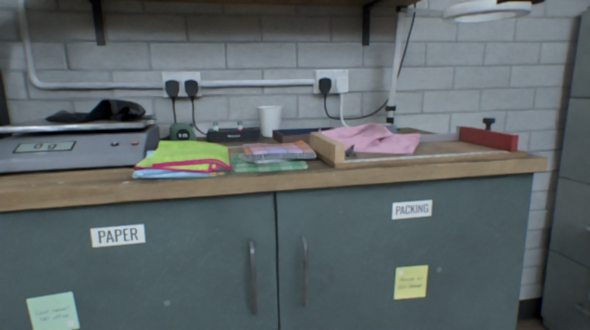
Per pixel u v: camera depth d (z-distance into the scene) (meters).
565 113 1.568
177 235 0.729
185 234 0.732
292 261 0.788
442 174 0.793
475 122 1.495
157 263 0.733
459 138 1.004
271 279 0.787
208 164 0.723
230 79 1.280
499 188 0.851
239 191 0.715
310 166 0.790
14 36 1.135
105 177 0.729
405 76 1.400
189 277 0.751
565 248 1.550
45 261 0.691
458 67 1.434
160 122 1.264
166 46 1.220
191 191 0.697
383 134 1.028
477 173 0.809
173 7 1.202
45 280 0.698
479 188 0.841
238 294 0.779
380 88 1.390
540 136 1.567
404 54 1.337
